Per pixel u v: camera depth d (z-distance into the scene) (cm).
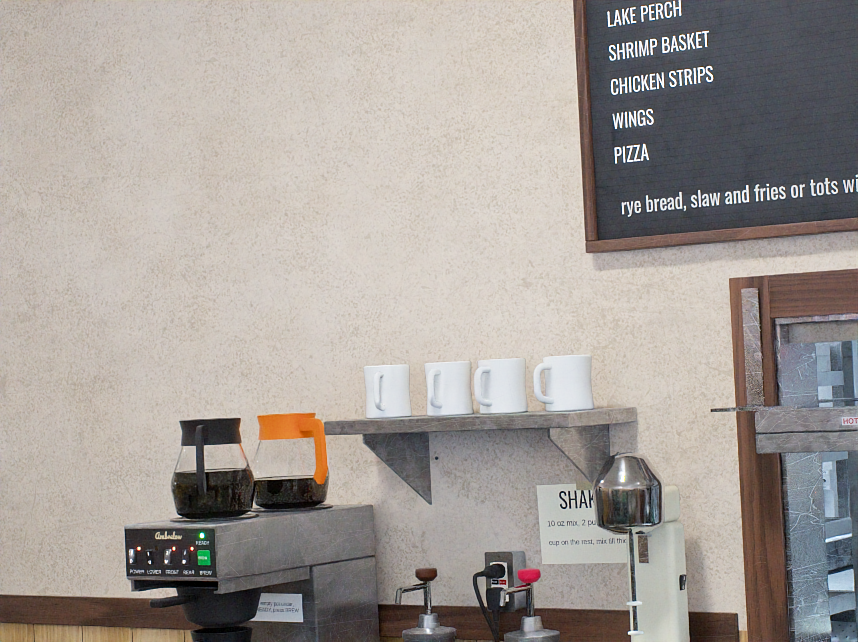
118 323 425.1
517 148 370.9
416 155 383.2
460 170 377.8
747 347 343.7
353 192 391.4
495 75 373.5
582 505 363.5
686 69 349.4
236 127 407.4
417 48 383.0
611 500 333.7
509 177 371.9
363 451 390.3
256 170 404.6
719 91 345.9
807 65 337.0
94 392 428.9
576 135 364.0
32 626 439.3
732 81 344.6
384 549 387.6
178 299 416.0
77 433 431.7
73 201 432.1
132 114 422.8
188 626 412.9
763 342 342.7
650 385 356.0
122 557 424.7
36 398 438.3
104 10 427.0
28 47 439.3
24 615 438.6
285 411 400.7
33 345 438.8
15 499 441.9
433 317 381.2
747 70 343.0
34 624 438.9
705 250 350.0
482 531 375.3
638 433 357.3
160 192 418.6
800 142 337.8
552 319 366.9
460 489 378.0
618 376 359.5
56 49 434.7
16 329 441.6
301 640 368.4
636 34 354.7
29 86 439.2
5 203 443.3
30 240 439.2
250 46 405.3
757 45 342.0
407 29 384.3
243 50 406.3
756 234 341.0
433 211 381.1
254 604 358.7
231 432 358.6
